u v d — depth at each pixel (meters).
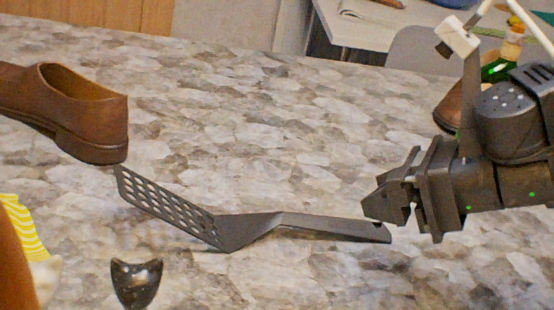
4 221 0.220
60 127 0.898
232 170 0.937
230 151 0.984
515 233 0.922
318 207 0.891
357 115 1.181
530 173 0.638
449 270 0.817
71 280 0.685
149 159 0.923
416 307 0.744
